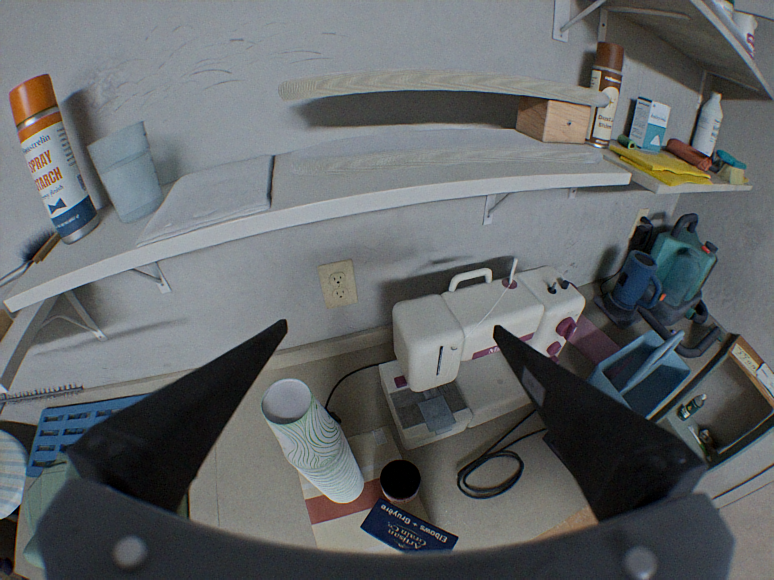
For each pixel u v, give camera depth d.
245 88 0.343
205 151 0.376
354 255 0.585
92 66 0.220
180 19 0.243
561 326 0.459
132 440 0.052
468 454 0.531
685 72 0.495
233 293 0.546
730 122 0.531
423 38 0.368
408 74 0.276
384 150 0.323
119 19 0.199
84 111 0.252
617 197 0.722
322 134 0.425
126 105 0.282
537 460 0.507
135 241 0.241
